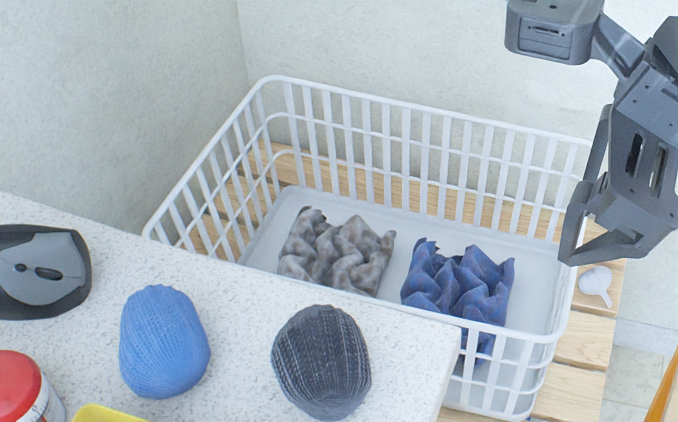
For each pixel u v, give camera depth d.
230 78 1.275
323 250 1.145
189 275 0.573
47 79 0.812
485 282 1.200
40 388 0.422
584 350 1.168
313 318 0.508
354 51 1.262
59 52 0.824
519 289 1.237
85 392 0.475
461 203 1.269
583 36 0.372
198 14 1.124
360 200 1.296
